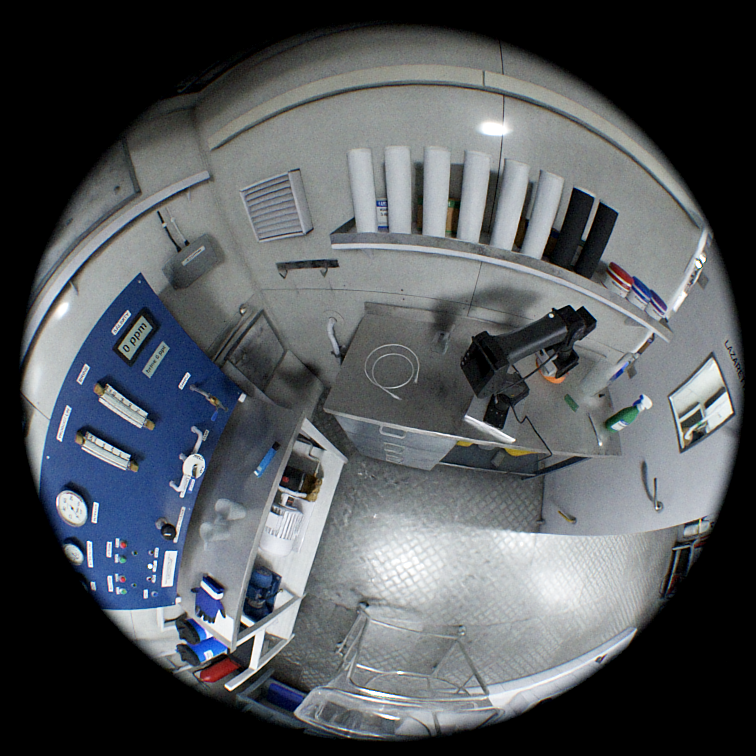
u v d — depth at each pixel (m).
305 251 0.776
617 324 0.554
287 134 0.333
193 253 0.519
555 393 0.694
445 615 0.803
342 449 1.560
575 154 0.178
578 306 0.605
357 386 0.775
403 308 0.914
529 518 1.124
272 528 0.905
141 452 0.333
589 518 0.635
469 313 0.853
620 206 0.211
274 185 0.489
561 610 0.555
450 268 0.705
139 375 0.332
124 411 0.276
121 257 0.250
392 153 0.295
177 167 0.255
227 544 0.484
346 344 1.276
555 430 0.612
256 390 1.085
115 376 0.251
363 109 0.264
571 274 0.358
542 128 0.166
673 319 0.282
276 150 0.385
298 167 0.454
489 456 1.271
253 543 0.486
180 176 0.298
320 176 0.486
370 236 0.463
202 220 0.527
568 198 0.316
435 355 0.832
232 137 0.287
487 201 0.452
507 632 0.593
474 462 1.261
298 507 1.197
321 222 0.650
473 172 0.291
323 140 0.365
